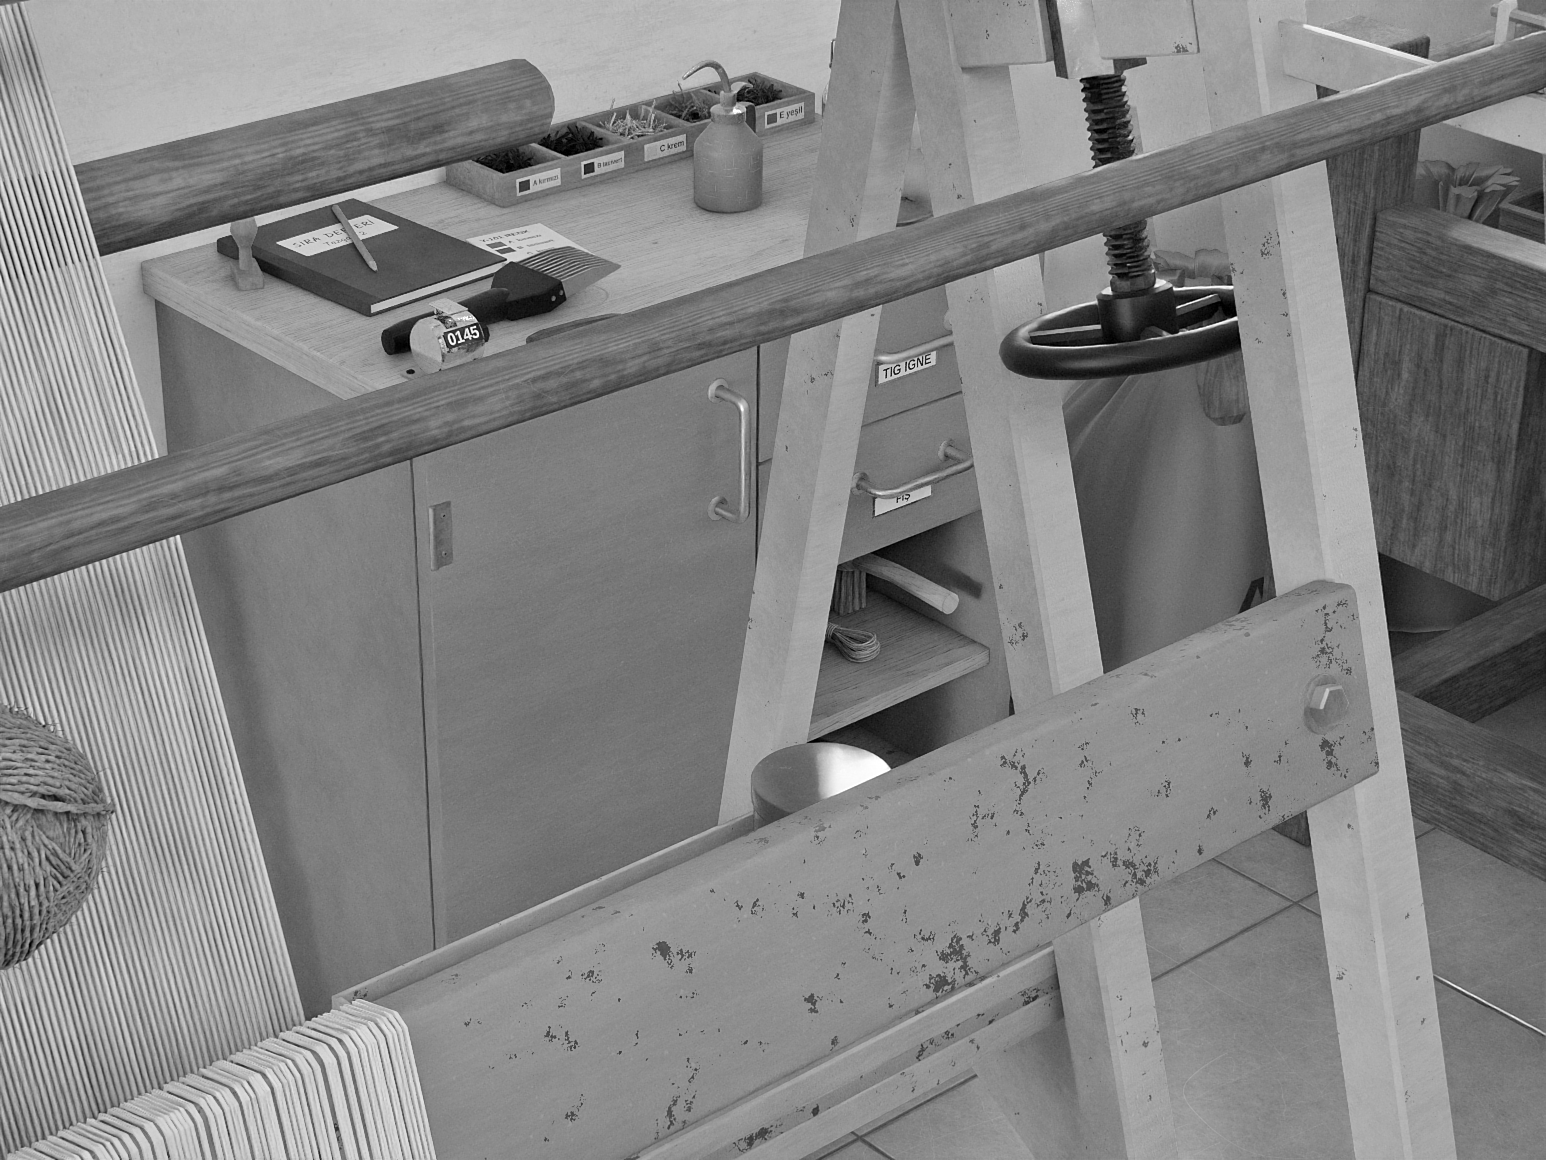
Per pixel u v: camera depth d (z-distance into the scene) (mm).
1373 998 1633
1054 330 1662
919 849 1381
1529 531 3003
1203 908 3191
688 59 3068
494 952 1266
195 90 2706
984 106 1679
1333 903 1635
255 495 1001
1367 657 1593
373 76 2825
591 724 2720
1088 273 3584
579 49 2973
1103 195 1230
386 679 2637
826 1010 1354
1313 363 1548
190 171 1217
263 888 1234
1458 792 3120
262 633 2779
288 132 1247
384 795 2698
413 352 2500
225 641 2837
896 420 2847
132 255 2721
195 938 1216
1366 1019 1642
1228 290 1676
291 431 1011
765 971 1330
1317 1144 2843
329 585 2663
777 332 1135
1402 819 1621
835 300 1147
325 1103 1193
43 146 1177
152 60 2667
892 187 1767
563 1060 1266
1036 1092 1897
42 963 1220
